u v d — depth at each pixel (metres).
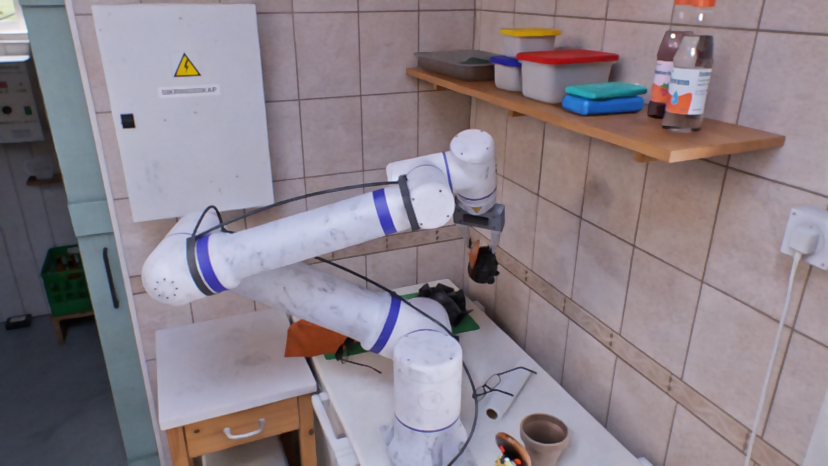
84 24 1.605
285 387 1.700
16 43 3.209
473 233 2.274
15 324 3.601
